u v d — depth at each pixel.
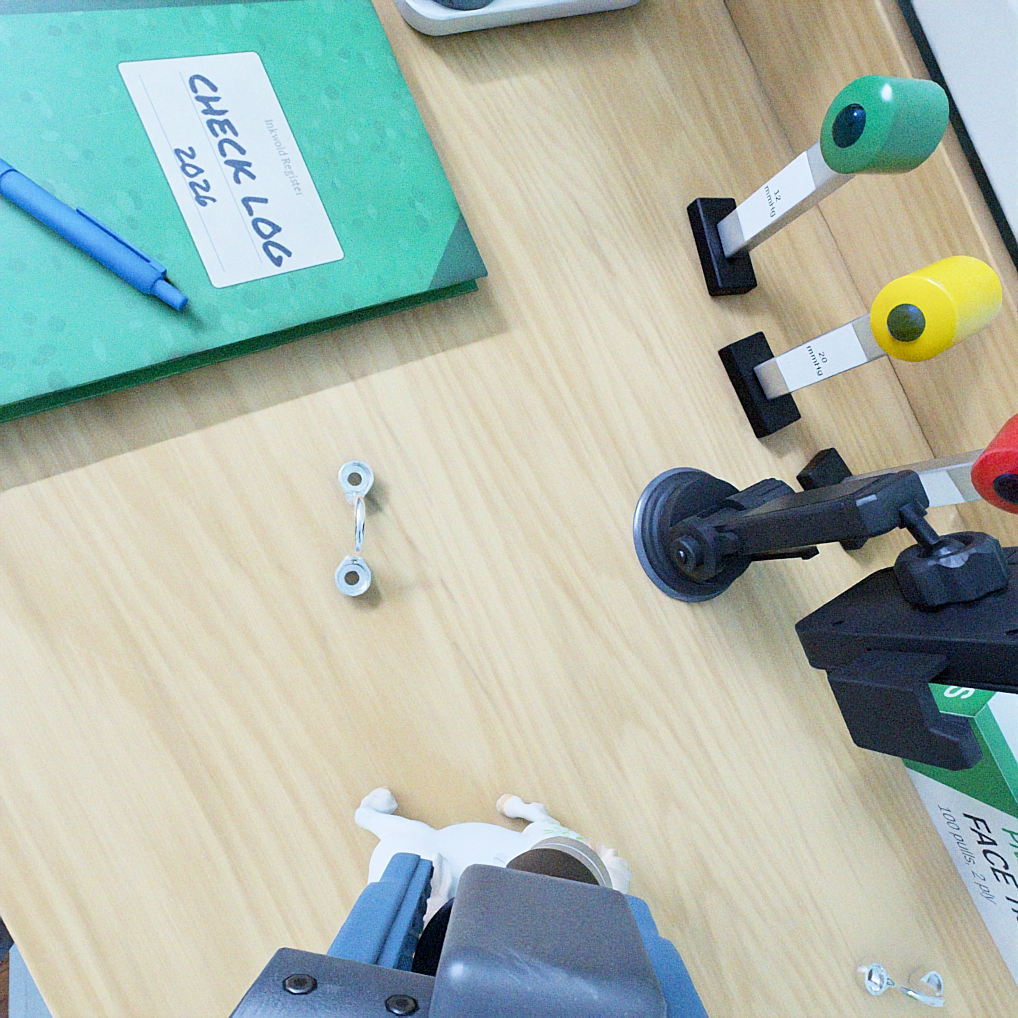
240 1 0.285
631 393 0.352
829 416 0.405
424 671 0.291
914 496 0.237
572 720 0.313
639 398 0.354
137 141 0.260
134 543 0.256
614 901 0.090
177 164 0.265
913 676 0.201
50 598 0.243
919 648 0.213
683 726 0.335
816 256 0.421
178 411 0.268
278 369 0.286
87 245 0.240
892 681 0.204
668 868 0.321
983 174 0.376
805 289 0.413
